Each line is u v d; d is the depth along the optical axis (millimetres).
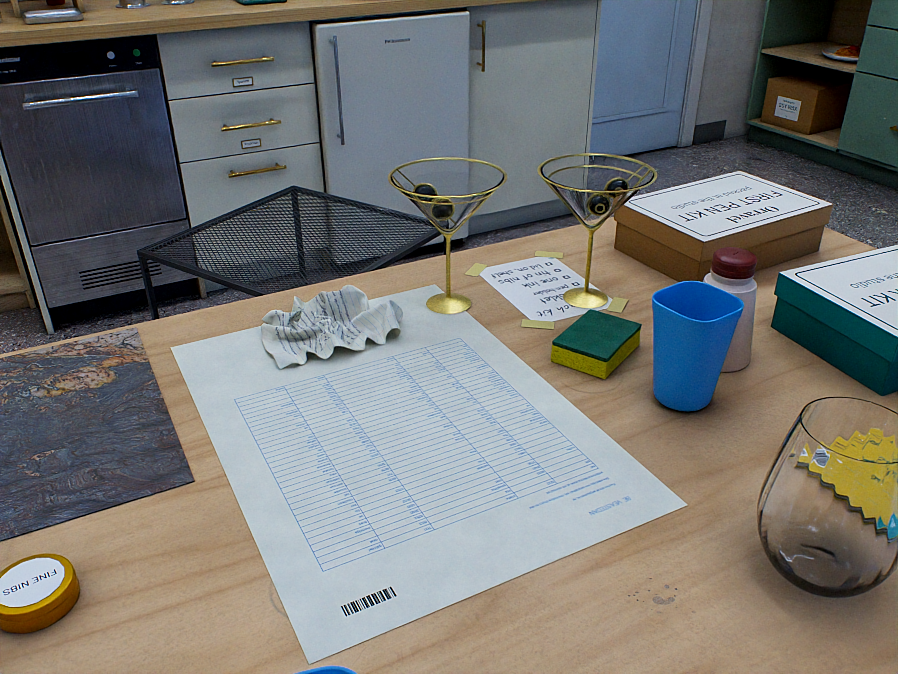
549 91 3021
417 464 644
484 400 721
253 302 888
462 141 2896
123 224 2502
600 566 550
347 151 2706
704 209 951
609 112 3903
